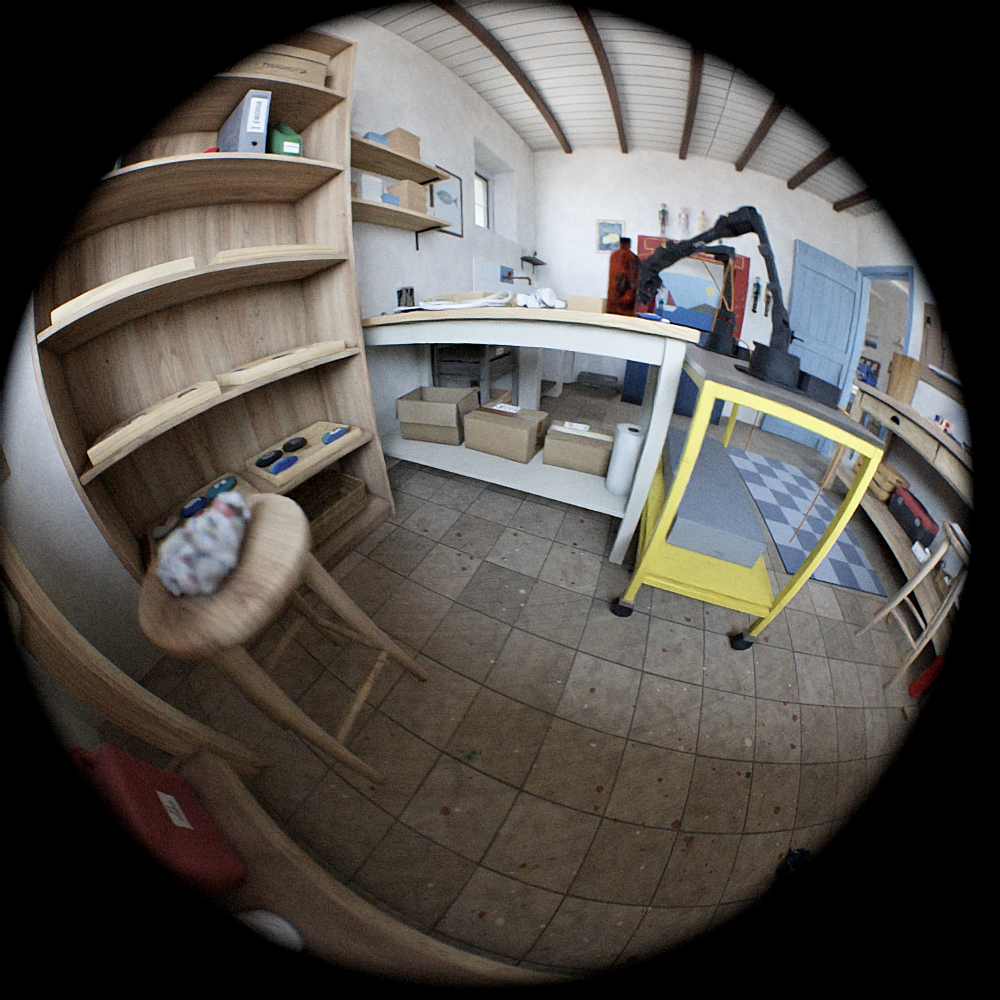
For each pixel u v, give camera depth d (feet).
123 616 1.496
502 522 3.991
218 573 0.778
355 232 2.984
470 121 3.428
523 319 2.424
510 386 6.914
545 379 8.558
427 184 3.369
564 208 6.979
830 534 1.215
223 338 2.098
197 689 1.773
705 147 3.188
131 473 1.553
